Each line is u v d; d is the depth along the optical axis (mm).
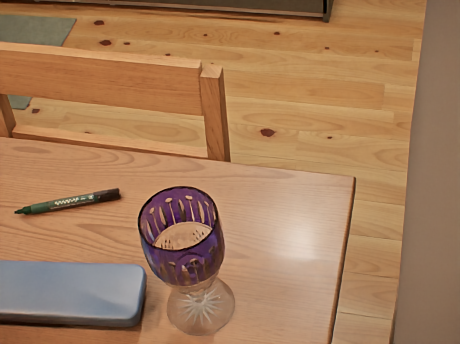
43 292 850
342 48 2181
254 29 2281
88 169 1016
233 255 898
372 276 1658
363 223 1757
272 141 1962
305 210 932
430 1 692
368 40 2194
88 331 848
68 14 2435
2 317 844
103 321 826
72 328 852
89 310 828
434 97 498
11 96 2185
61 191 994
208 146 1099
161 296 870
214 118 1059
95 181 1000
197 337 829
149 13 2391
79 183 1001
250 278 874
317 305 841
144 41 2297
